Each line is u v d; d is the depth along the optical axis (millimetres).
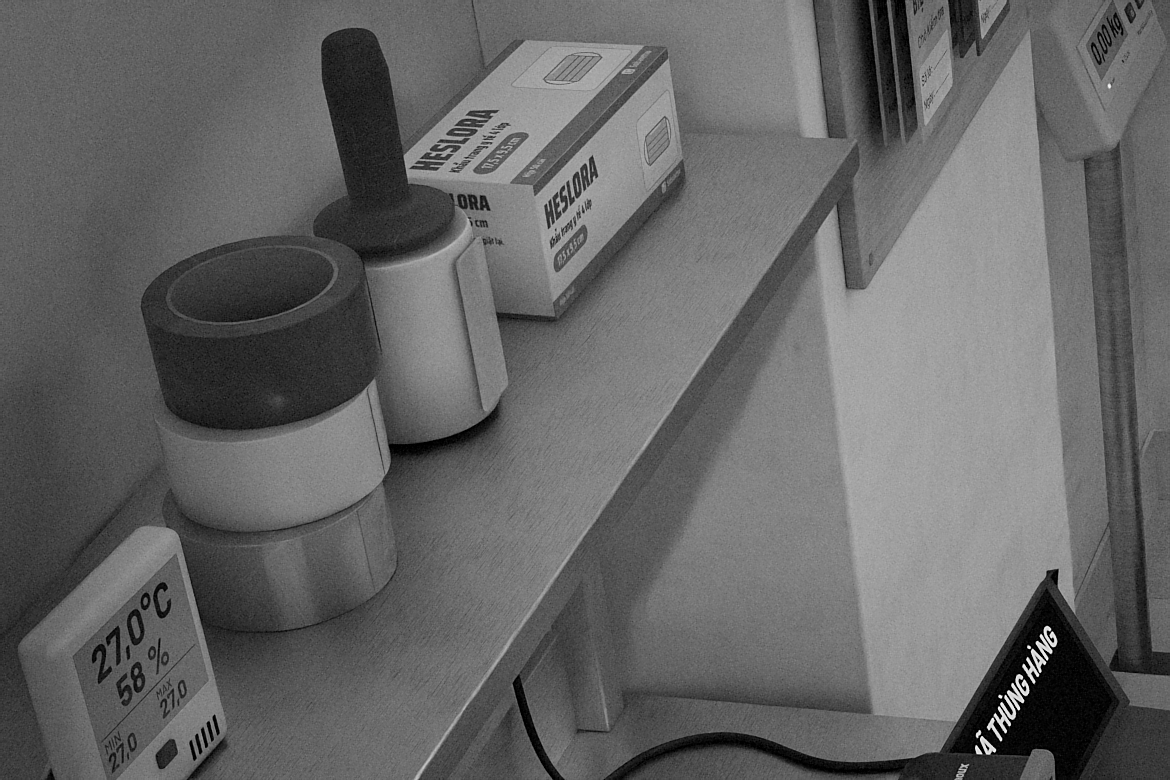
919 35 2023
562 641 2125
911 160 2147
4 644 1518
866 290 2120
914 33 2013
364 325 1486
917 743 2111
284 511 1482
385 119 1573
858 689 2203
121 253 1623
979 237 2373
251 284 1528
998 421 2464
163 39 1646
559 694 2127
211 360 1453
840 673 2200
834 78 1996
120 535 1595
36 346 1555
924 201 2232
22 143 1530
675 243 1813
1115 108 3099
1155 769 1998
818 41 1985
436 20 1950
